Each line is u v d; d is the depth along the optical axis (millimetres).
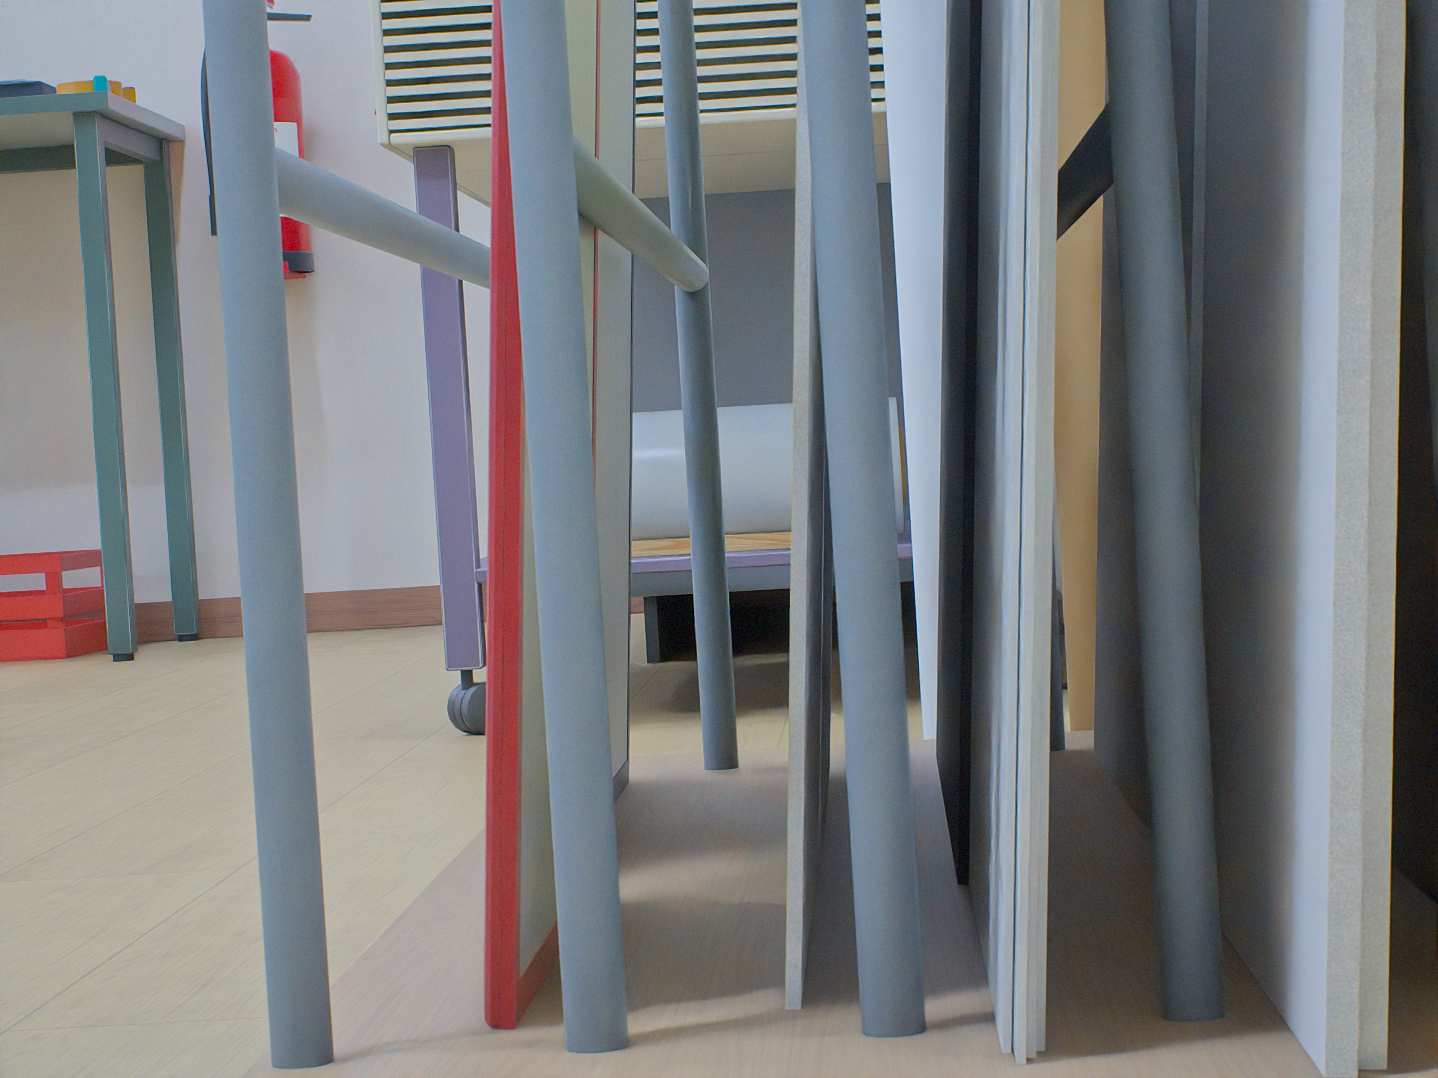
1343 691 1031
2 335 5938
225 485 5930
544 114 1146
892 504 1152
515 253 1203
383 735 3633
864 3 1149
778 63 3473
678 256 1799
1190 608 1144
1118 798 1826
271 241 1155
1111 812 1764
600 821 1155
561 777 1154
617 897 1162
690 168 2103
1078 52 2251
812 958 1335
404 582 5922
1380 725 1042
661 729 3496
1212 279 1411
